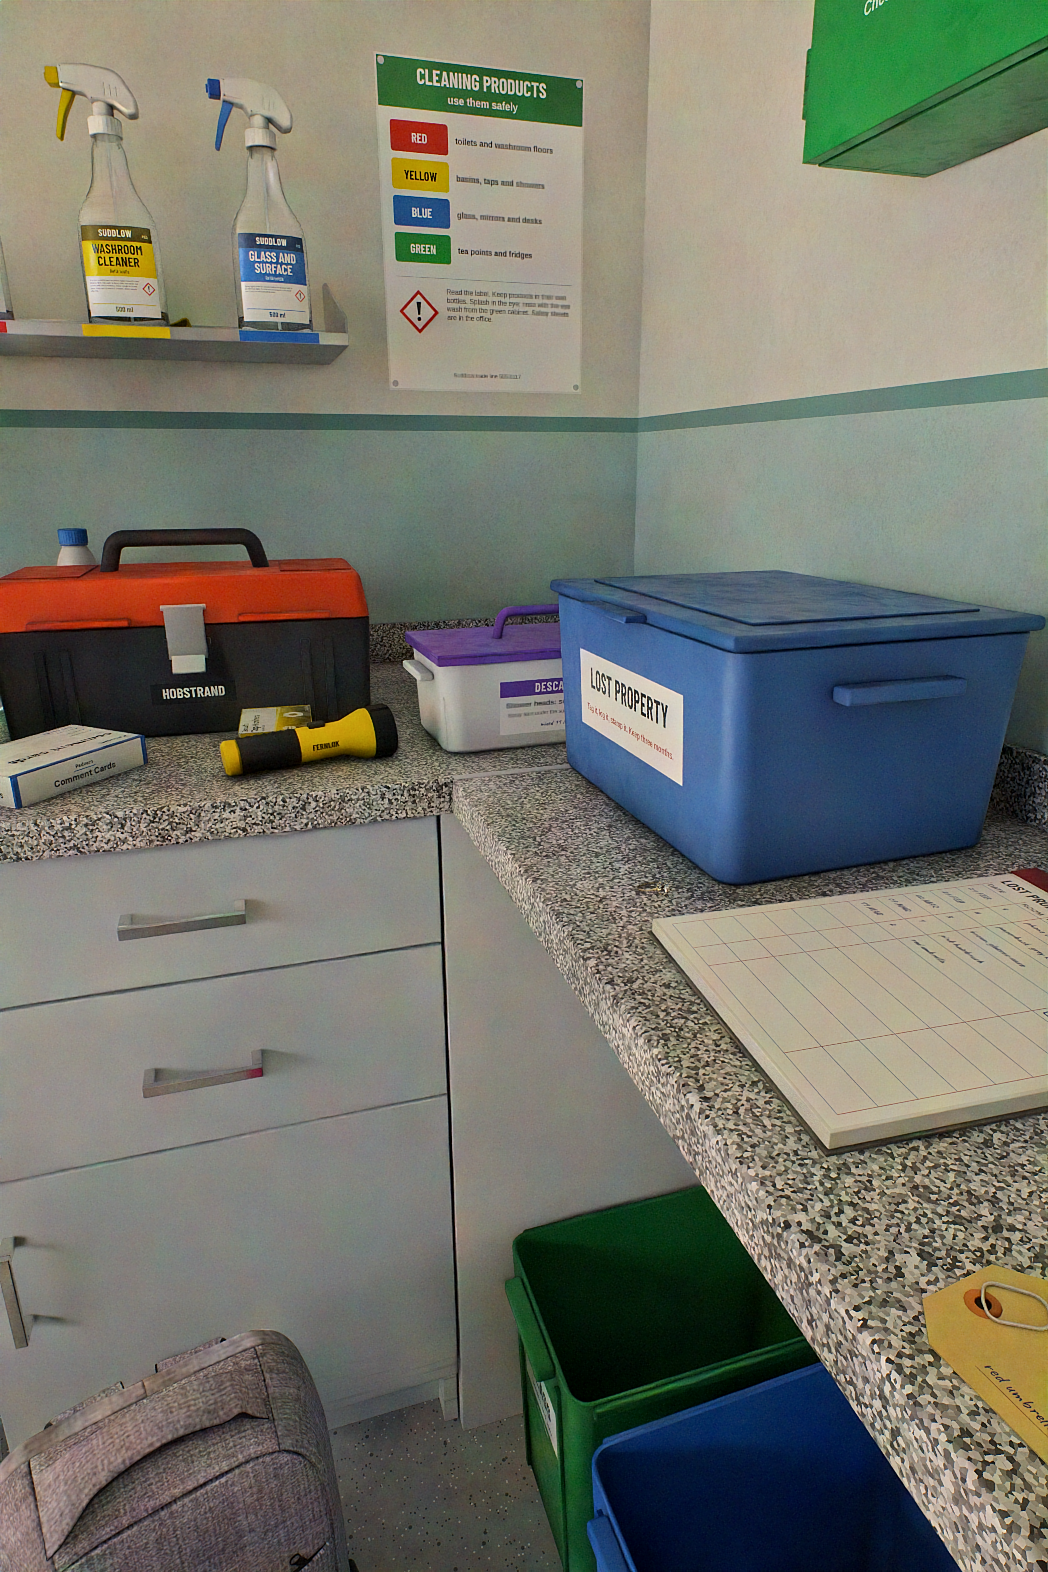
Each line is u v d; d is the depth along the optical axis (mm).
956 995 511
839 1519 1003
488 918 988
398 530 1405
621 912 632
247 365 1277
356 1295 1086
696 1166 444
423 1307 1122
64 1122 912
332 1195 1034
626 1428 922
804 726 636
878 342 922
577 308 1385
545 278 1359
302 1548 810
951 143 748
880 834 693
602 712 826
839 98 747
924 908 611
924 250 852
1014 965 541
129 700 1022
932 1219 373
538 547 1478
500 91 1269
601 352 1417
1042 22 565
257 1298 1044
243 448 1307
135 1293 994
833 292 981
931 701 665
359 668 1079
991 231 778
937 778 693
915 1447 302
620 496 1494
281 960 931
